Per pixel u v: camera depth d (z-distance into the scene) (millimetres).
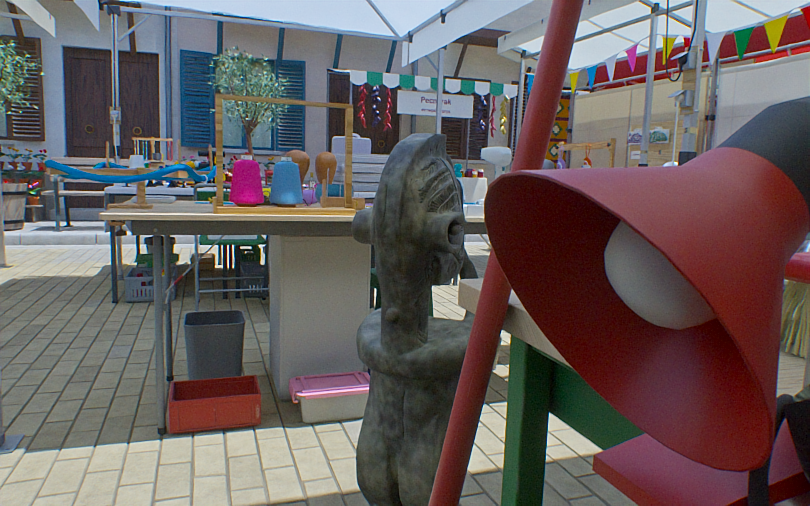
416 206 1055
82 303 3692
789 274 328
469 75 9649
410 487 1152
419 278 1087
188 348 2274
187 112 8234
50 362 2578
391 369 1129
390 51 8877
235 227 1884
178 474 1685
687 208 144
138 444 1856
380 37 4932
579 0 425
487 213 201
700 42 2450
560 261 218
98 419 2026
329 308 2232
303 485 1659
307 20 4744
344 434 1982
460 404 445
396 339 1112
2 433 1812
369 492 1222
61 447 1821
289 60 8640
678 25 4649
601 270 217
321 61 8838
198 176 1886
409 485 1152
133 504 1522
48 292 3984
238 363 2343
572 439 2003
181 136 8229
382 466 1178
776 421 178
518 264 221
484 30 9012
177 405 1916
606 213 205
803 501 199
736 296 130
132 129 8230
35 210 7280
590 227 210
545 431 531
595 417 473
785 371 305
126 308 3607
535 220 206
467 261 1284
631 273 173
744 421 163
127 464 1726
